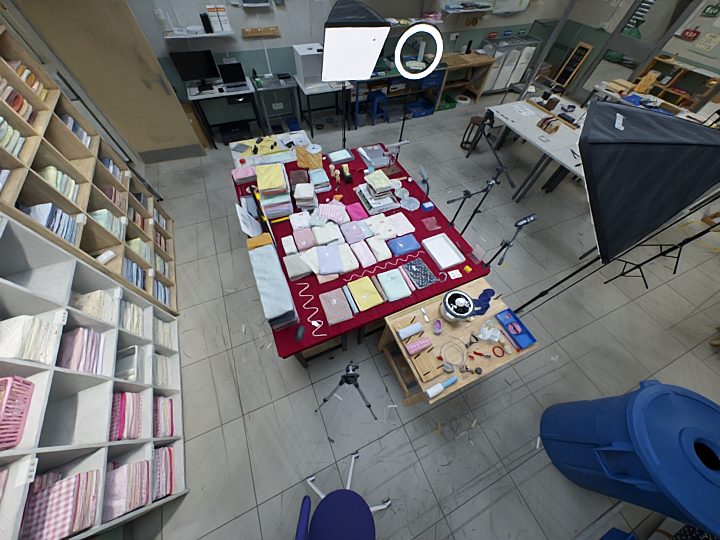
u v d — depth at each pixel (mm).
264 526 1674
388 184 2095
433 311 1759
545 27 5129
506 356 1606
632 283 2883
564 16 2940
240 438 1930
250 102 4060
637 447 1301
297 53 3508
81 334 1426
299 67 3638
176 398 2008
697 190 1036
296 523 1687
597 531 1731
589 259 3053
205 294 2585
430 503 1769
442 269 1934
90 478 1167
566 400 2174
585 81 5281
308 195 2104
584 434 1637
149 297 2088
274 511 1715
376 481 1822
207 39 3311
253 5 3186
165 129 3425
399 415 2057
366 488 1799
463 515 1743
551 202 3610
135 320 1888
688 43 4020
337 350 2325
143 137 3416
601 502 1815
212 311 2486
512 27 4847
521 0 4515
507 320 1740
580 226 3362
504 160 4148
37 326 1167
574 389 2226
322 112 4642
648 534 1736
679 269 3023
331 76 2364
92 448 1230
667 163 1004
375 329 2244
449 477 1852
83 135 2070
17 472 953
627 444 1349
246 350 2292
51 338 1208
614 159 1030
